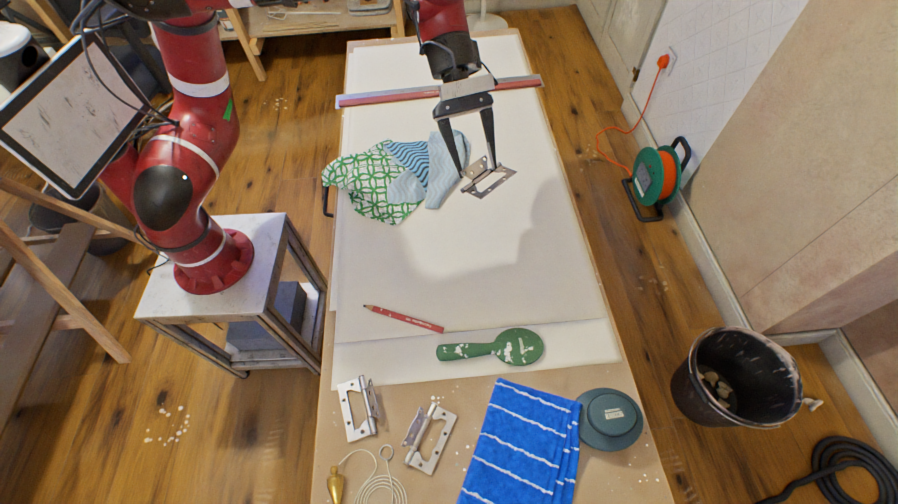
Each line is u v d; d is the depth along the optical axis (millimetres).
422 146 1001
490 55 1248
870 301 1229
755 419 1243
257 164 2080
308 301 1483
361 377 722
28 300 1394
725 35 1428
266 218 1173
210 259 1003
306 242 1809
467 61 683
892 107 936
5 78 594
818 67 1103
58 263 1472
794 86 1180
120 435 1400
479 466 631
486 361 741
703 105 1576
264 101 2353
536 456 641
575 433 639
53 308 1377
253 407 1435
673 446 1325
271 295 1071
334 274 850
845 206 1064
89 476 1335
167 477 1326
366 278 842
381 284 833
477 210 927
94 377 1512
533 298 805
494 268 844
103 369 1527
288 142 2161
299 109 2304
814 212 1154
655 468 641
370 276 844
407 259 863
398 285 830
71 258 1482
